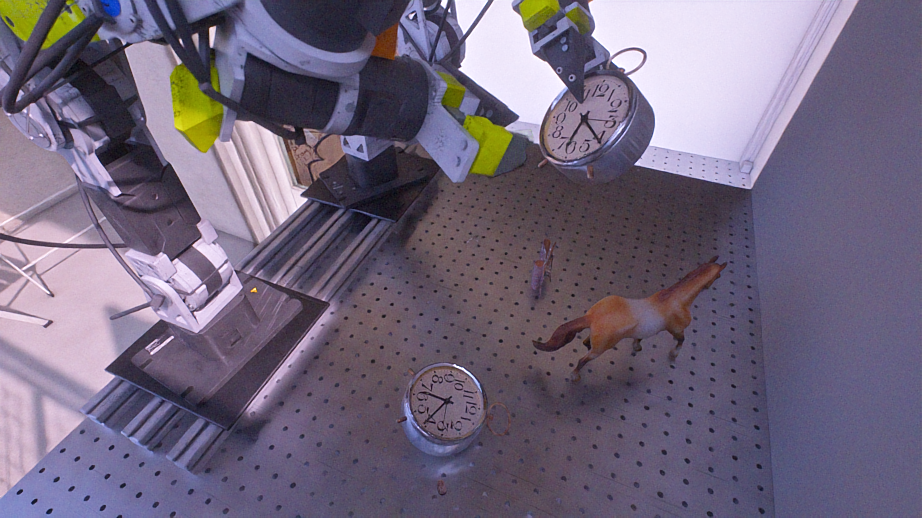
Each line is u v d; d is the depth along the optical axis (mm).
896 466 330
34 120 322
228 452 519
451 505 477
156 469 506
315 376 590
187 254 471
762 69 819
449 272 723
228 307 543
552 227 801
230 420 509
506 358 607
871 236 443
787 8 748
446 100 281
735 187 882
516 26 939
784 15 756
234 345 567
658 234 784
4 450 1298
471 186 893
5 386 1446
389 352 615
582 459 510
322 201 803
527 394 568
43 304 1693
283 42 202
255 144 1641
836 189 541
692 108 910
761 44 795
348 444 525
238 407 520
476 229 799
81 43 233
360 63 227
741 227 796
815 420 446
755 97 853
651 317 509
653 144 992
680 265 730
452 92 279
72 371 1484
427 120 285
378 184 819
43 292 1736
